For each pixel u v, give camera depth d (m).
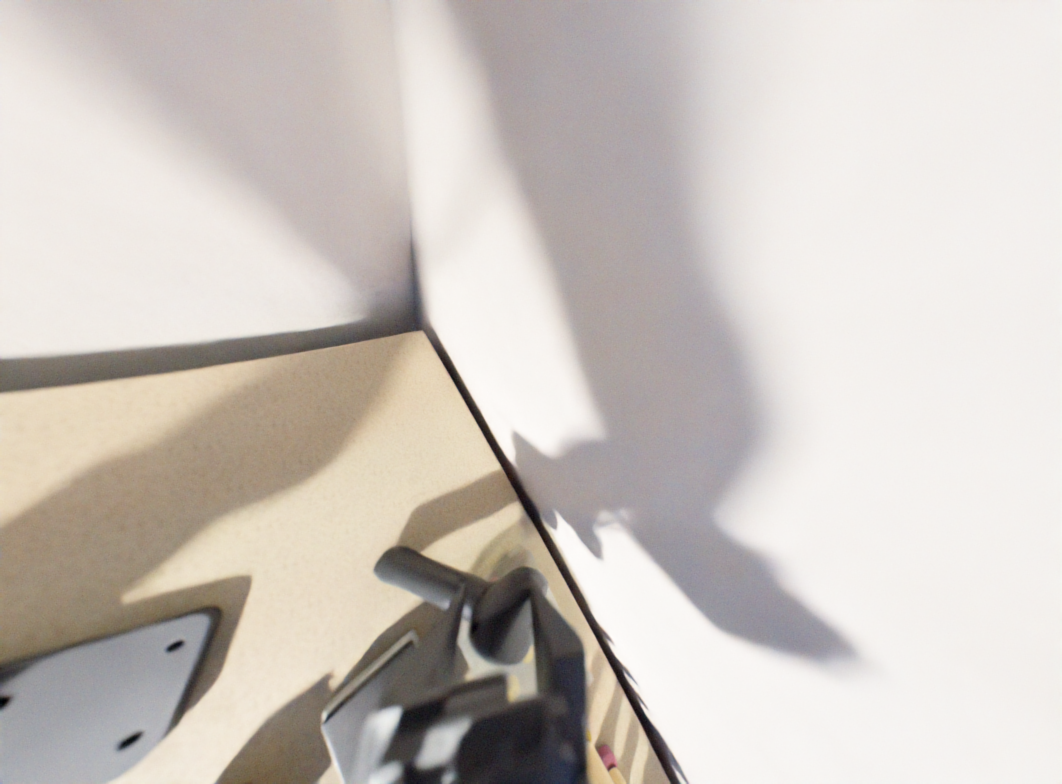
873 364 0.062
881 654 0.092
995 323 0.052
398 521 0.242
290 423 0.220
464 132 0.127
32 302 0.180
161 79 0.125
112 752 0.162
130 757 0.164
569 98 0.086
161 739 0.167
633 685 0.340
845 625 0.096
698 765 0.279
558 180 0.100
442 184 0.159
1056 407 0.052
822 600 0.097
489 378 0.246
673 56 0.066
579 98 0.083
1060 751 0.076
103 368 0.236
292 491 0.212
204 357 0.261
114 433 0.183
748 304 0.072
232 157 0.149
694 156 0.069
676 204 0.075
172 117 0.133
